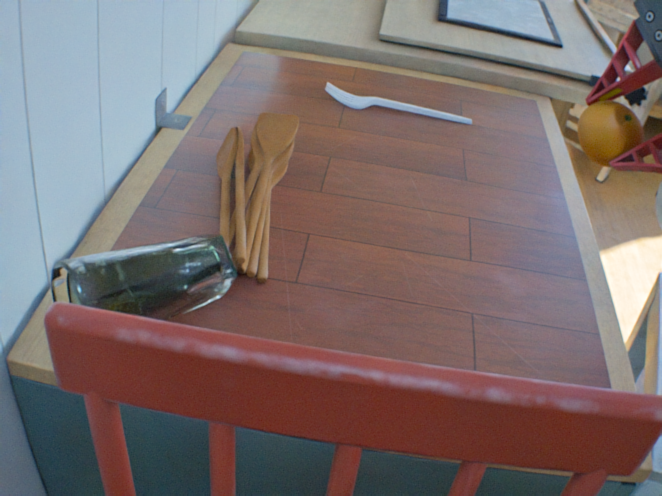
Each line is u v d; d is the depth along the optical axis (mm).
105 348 414
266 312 646
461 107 1070
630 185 2520
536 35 1307
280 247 727
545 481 563
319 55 1178
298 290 676
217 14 1112
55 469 649
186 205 768
